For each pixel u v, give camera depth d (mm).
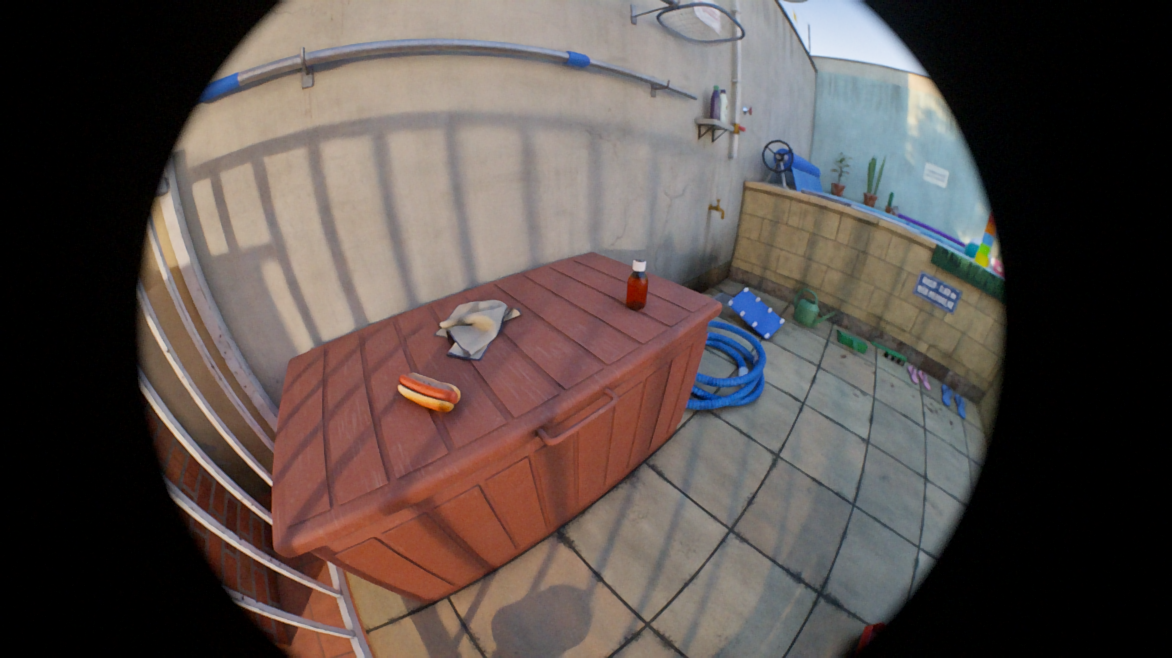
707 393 1123
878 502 588
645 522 736
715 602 503
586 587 583
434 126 605
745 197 1851
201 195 286
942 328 923
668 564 619
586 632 478
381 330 641
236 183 344
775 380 1201
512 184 821
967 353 774
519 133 756
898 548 418
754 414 1047
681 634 446
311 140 430
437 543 415
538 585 588
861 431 864
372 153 541
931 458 622
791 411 1032
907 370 1112
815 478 753
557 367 526
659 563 625
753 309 1566
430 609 497
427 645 409
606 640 456
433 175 666
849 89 2062
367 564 324
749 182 1761
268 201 418
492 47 536
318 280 575
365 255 637
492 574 607
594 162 967
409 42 418
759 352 1205
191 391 254
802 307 1574
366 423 401
